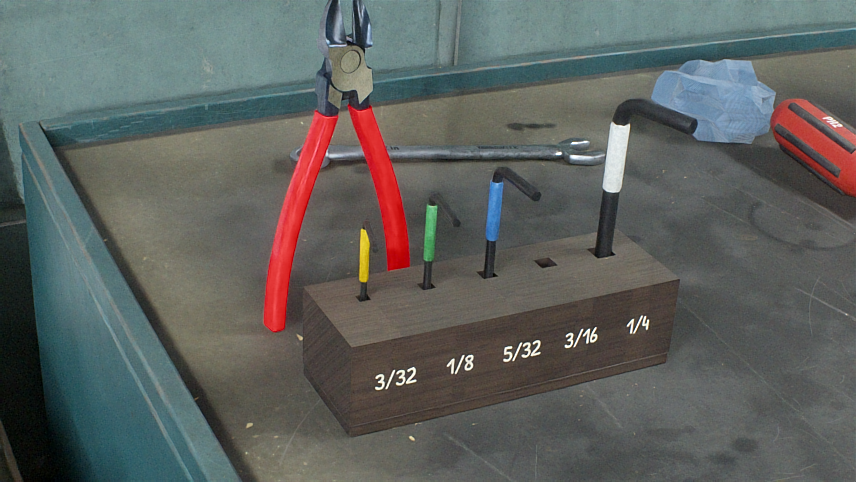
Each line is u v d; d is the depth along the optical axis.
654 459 0.542
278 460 0.530
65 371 0.758
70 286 0.695
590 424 0.562
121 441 0.638
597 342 0.582
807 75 0.952
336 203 0.732
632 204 0.749
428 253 0.561
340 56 0.572
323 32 0.566
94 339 0.657
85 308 0.665
